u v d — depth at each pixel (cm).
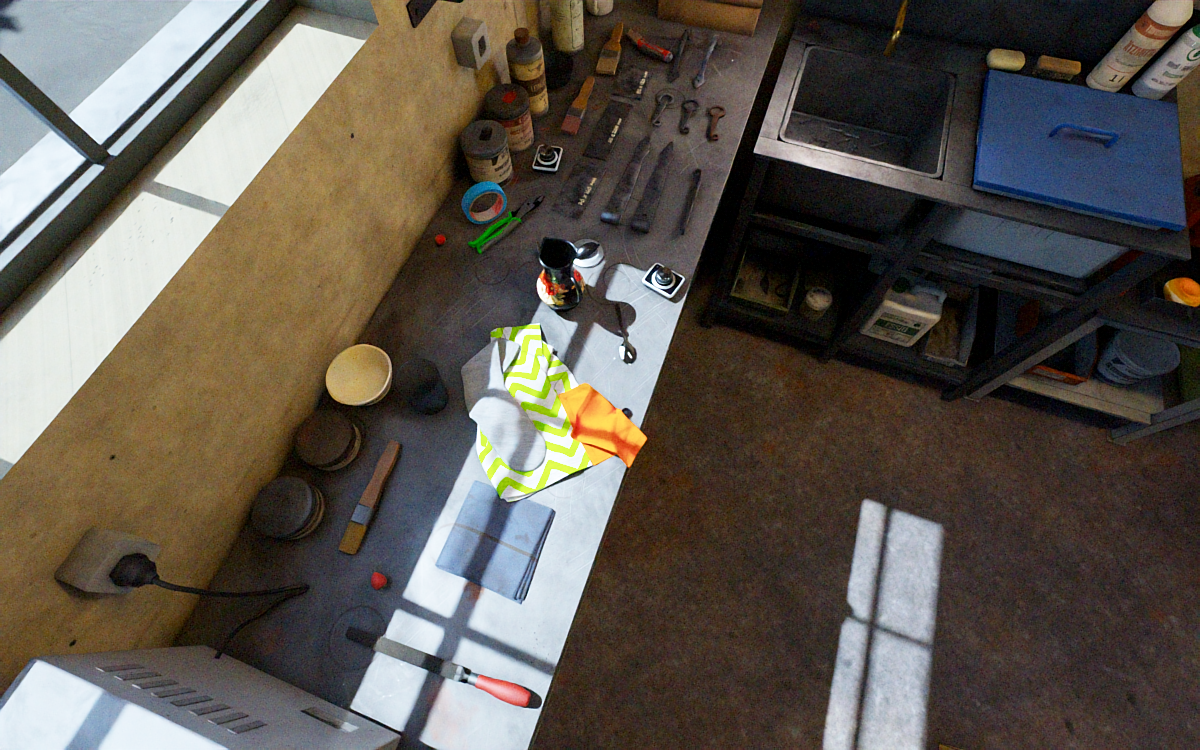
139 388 71.0
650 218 123.1
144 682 65.5
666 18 152.4
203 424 82.4
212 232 74.0
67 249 72.6
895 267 152.1
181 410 78.0
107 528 73.0
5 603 64.2
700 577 176.2
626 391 106.2
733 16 146.4
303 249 90.9
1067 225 123.7
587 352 109.8
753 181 143.6
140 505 76.5
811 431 196.1
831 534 181.1
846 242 151.2
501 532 94.9
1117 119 133.5
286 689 81.5
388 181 106.9
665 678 164.3
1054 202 124.9
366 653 87.7
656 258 119.1
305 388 102.4
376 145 100.2
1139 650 166.0
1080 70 144.6
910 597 172.7
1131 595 172.3
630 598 173.9
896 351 191.1
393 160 106.3
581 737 158.4
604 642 168.7
